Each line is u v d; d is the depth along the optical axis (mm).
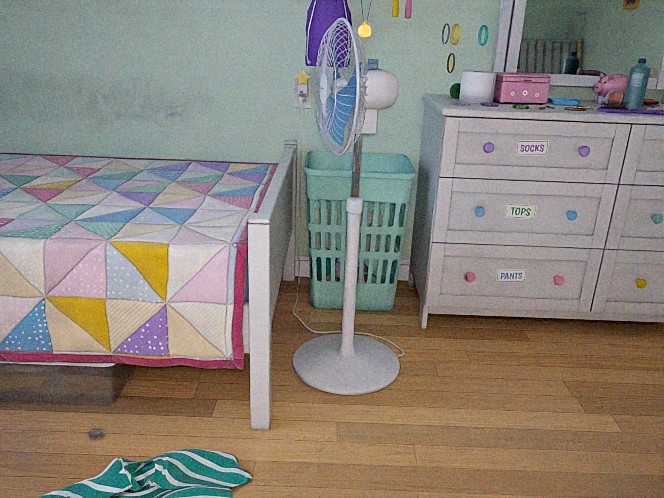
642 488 1419
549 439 1578
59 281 1427
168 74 2255
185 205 1745
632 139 1864
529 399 1748
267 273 1401
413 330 2124
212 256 1414
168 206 1729
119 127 2331
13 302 1440
